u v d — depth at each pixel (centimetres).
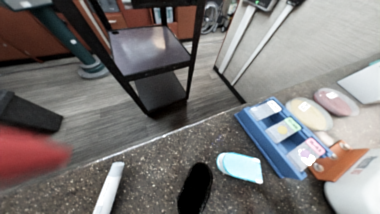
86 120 107.5
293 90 26.6
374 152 16.3
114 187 12.1
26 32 116.4
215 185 14.7
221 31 249.1
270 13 77.5
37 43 126.9
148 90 110.8
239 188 14.7
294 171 13.5
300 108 21.6
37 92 120.8
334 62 57.8
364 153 16.8
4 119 67.1
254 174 12.8
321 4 55.9
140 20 155.5
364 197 11.5
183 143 17.5
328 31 56.5
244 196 14.3
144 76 60.6
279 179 15.7
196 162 16.1
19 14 104.9
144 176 14.6
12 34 113.8
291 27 69.4
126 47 70.0
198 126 19.3
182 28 177.3
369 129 21.9
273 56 84.4
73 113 110.4
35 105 85.4
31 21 111.3
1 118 65.9
